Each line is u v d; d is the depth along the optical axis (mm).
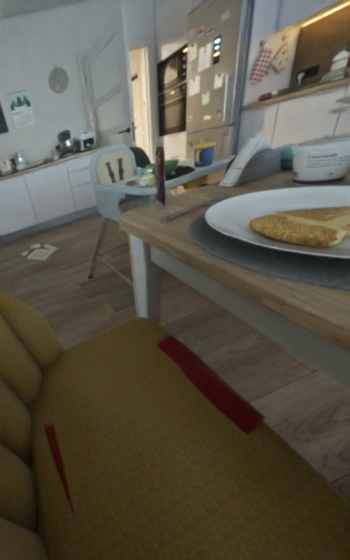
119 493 296
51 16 2475
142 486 296
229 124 2137
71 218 2925
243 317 317
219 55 2029
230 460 297
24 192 2601
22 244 2627
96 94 2684
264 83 2015
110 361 477
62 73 2691
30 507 315
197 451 313
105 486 306
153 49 2833
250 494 267
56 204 2747
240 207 377
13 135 2848
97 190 1129
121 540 262
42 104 2787
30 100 2741
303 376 703
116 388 421
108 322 1134
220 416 345
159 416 362
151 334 519
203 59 2183
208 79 2198
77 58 2675
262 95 1930
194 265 320
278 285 226
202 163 816
